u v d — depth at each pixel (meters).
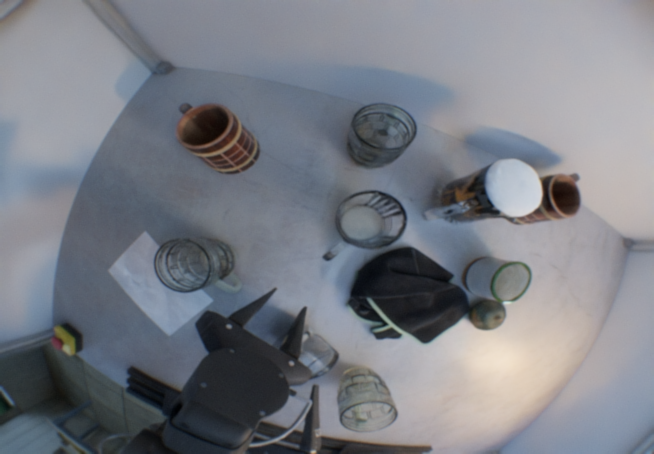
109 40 0.269
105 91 0.370
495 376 0.426
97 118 0.397
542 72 0.194
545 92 0.225
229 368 0.129
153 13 0.235
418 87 0.343
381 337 0.415
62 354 1.123
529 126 0.314
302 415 0.192
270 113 0.453
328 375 0.426
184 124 0.326
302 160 0.448
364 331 0.432
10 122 0.164
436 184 0.448
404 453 0.407
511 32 0.158
